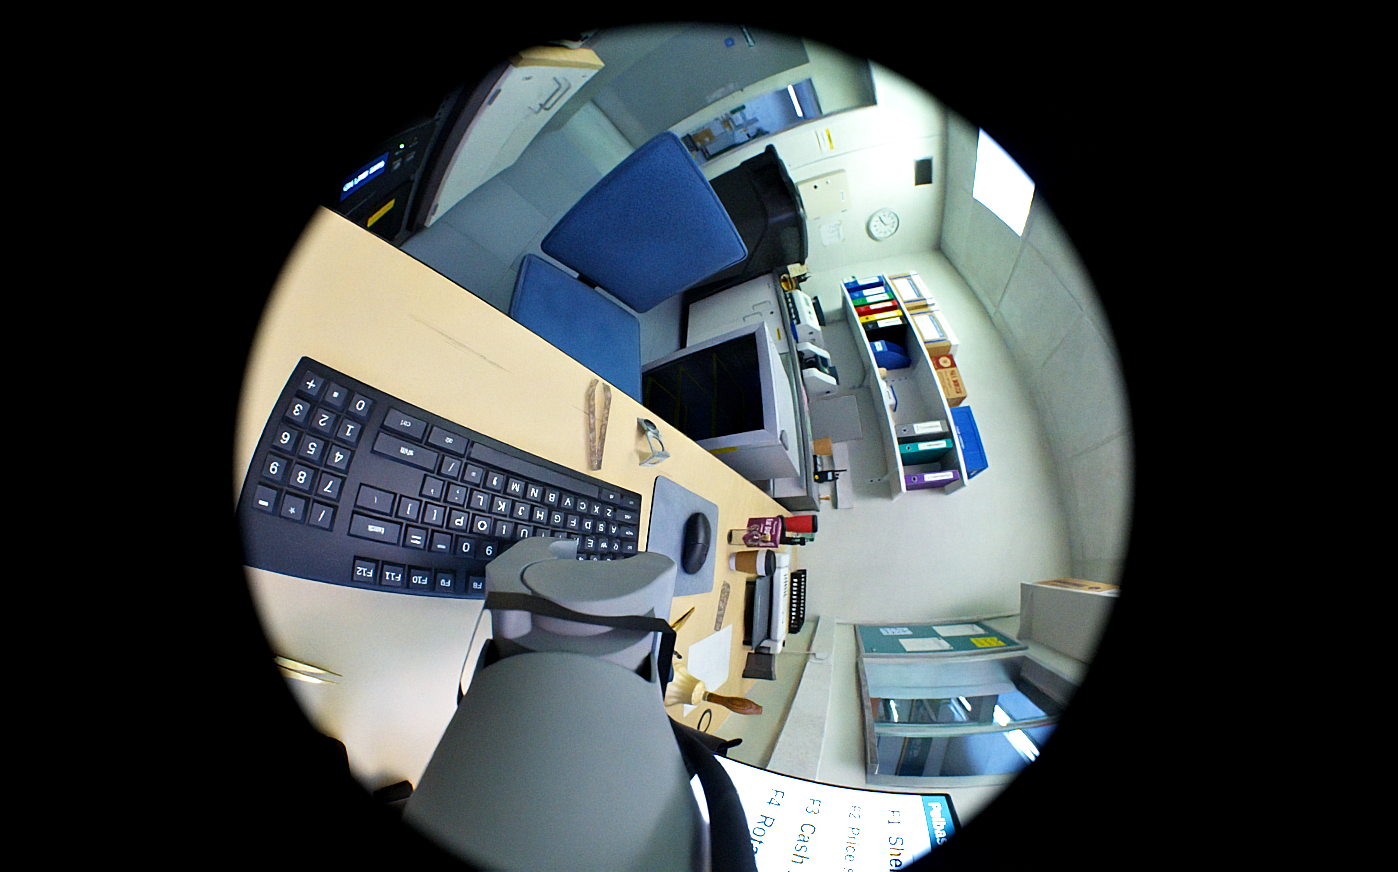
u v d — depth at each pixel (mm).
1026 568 755
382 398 113
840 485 1517
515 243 817
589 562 111
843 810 120
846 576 1384
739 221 1109
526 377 229
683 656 406
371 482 105
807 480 1166
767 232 1118
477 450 173
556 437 258
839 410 1451
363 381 105
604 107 1176
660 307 1833
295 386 60
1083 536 501
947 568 1055
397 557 113
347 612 82
